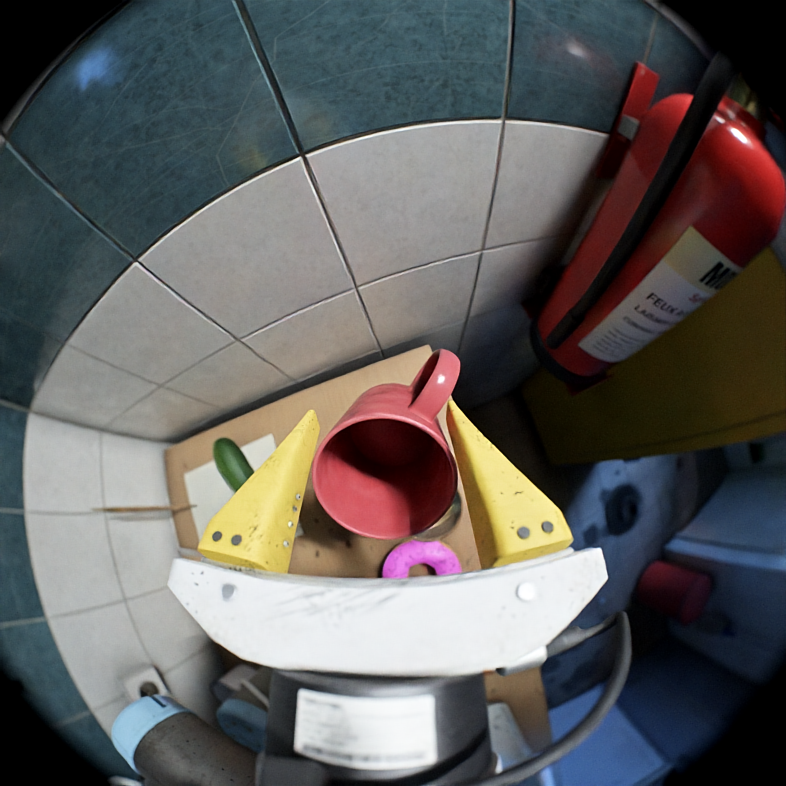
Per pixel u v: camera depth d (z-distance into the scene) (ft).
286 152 0.348
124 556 0.747
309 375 1.325
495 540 0.229
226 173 0.334
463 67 0.226
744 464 2.150
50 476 0.481
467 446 0.353
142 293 0.472
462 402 3.409
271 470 0.327
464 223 0.680
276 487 0.303
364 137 0.369
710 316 0.698
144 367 0.719
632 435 1.674
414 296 0.983
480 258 0.865
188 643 0.787
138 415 0.969
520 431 3.886
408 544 0.961
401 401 0.501
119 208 0.252
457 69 0.231
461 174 0.507
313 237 0.587
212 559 0.232
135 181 0.230
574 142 0.393
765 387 0.396
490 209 0.643
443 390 0.434
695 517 2.645
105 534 0.694
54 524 0.415
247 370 1.057
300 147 0.351
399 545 0.988
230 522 0.245
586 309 0.664
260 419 1.306
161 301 0.533
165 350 0.708
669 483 3.077
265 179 0.388
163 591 0.869
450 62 0.216
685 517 2.765
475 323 1.363
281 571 0.257
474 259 0.858
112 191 0.210
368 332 1.128
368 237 0.648
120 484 0.923
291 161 0.373
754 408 0.484
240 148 0.298
